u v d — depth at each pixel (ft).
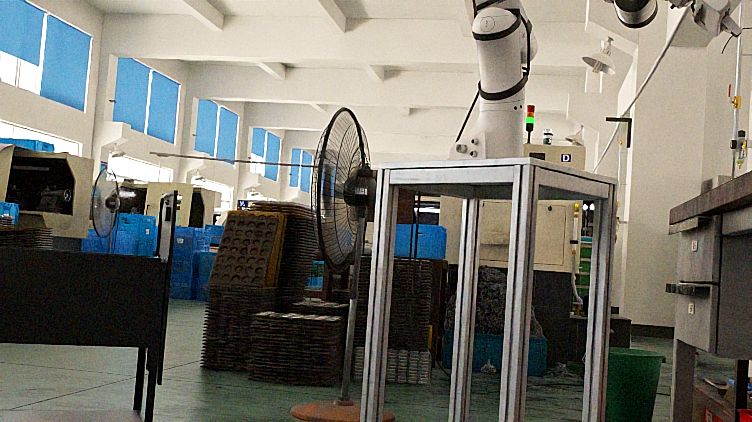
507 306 6.085
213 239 38.549
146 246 33.000
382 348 6.962
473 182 6.401
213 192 40.034
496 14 6.728
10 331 6.804
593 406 6.815
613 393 11.497
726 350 6.154
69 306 6.964
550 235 17.972
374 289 6.987
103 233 29.687
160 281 7.218
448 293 18.359
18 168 29.772
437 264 16.869
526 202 6.057
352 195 10.822
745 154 12.767
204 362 14.398
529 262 6.087
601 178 6.796
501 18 6.714
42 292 6.895
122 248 30.283
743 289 6.163
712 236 6.291
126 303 7.121
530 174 6.074
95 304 7.035
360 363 14.346
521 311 6.012
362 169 10.908
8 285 6.808
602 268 6.873
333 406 10.663
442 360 16.768
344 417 10.284
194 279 34.072
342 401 10.734
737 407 7.915
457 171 6.512
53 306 6.921
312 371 13.292
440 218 18.404
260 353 13.368
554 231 17.963
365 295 14.504
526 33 6.999
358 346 14.466
